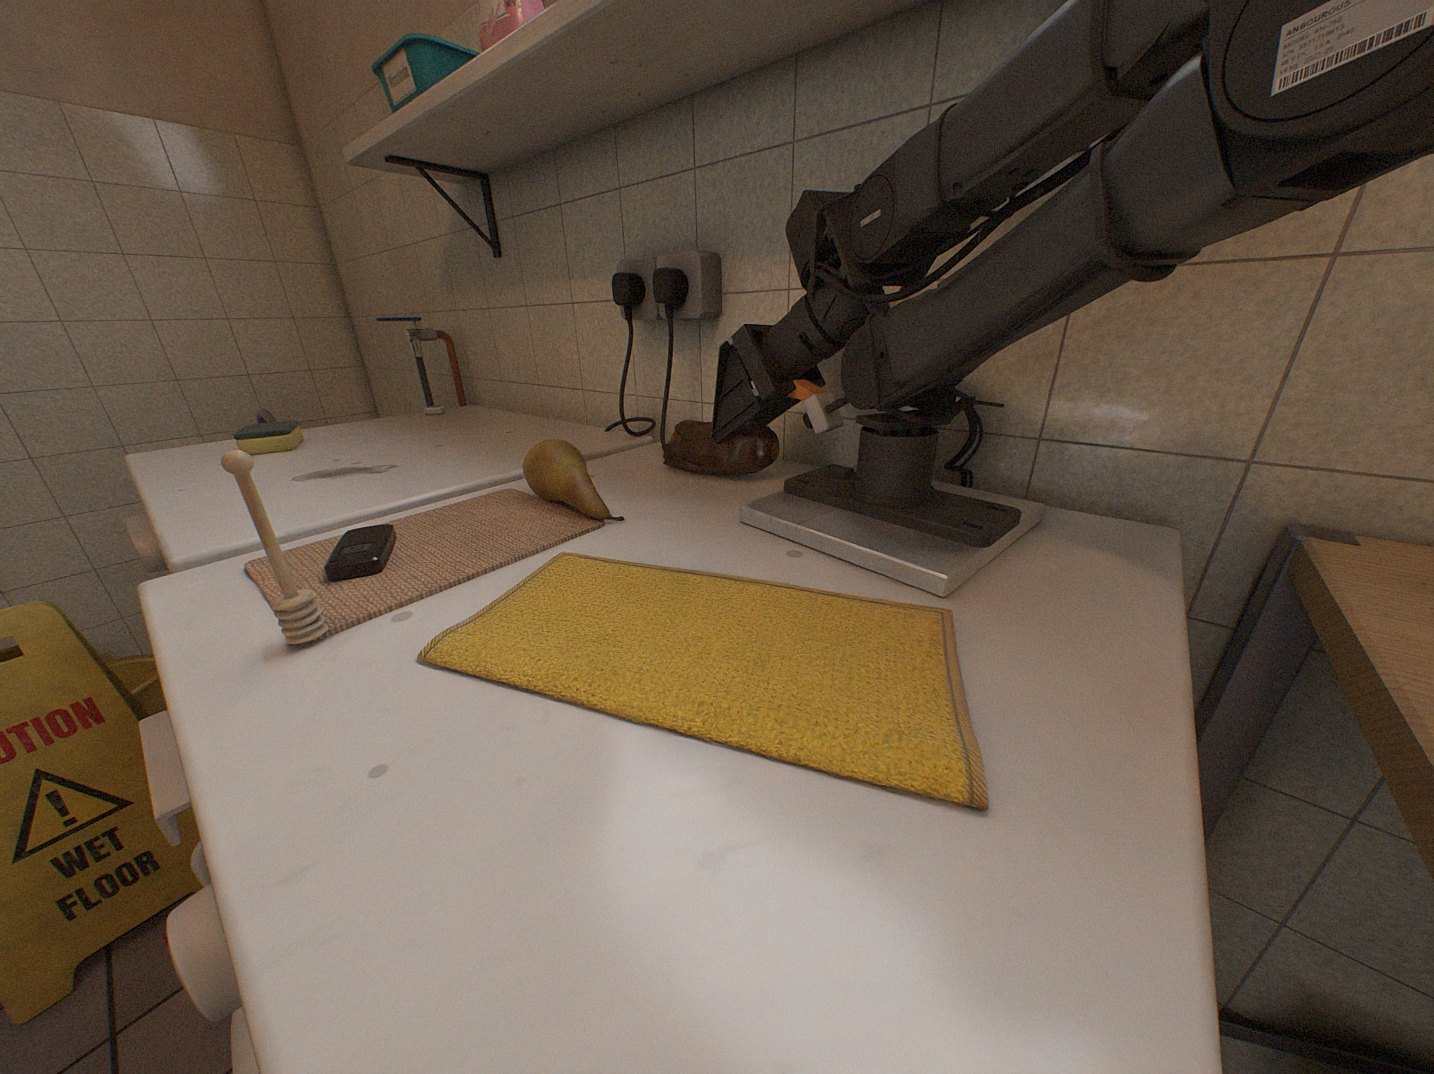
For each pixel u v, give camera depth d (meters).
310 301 1.519
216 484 0.600
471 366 1.194
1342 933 0.468
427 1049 0.127
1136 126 0.204
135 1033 0.789
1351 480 0.379
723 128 0.609
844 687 0.240
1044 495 0.512
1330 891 0.464
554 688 0.245
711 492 0.527
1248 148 0.175
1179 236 0.207
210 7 1.245
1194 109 0.185
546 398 1.034
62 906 0.833
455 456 0.699
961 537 0.358
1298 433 0.389
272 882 0.167
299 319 1.509
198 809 0.194
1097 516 0.441
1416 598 0.290
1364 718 0.237
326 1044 0.129
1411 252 0.332
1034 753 0.208
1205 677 0.474
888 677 0.246
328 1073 0.124
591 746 0.217
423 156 0.821
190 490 0.580
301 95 1.328
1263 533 0.418
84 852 0.853
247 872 0.170
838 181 0.544
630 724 0.228
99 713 0.870
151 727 0.347
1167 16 0.191
